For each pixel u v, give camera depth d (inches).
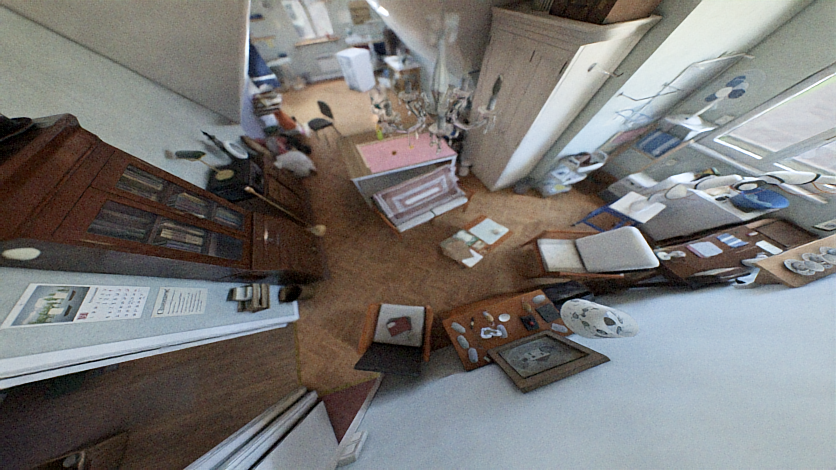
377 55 228.76
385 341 63.07
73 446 65.43
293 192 106.45
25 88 39.02
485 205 112.33
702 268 59.70
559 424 25.57
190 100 82.80
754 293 44.28
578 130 76.84
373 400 48.77
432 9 70.29
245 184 70.48
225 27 56.83
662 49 51.40
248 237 61.97
